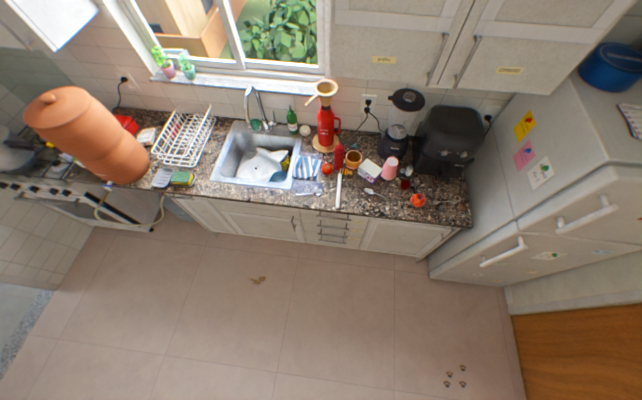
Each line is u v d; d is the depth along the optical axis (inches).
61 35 39.24
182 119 63.81
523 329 69.14
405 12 28.27
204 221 72.57
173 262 81.63
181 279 79.14
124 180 52.55
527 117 42.82
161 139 60.66
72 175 55.62
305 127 60.76
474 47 29.01
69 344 70.61
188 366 68.39
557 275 60.54
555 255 48.04
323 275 80.05
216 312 74.75
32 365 68.23
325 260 82.31
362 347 70.80
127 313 74.44
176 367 68.26
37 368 67.92
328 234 65.40
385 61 33.47
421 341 71.60
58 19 38.61
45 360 68.79
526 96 43.71
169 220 88.57
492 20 27.80
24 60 56.62
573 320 55.34
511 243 46.80
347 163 54.83
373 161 58.05
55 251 75.90
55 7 38.07
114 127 46.43
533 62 31.24
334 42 32.15
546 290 63.16
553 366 58.87
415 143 56.38
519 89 34.57
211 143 60.20
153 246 84.10
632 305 44.86
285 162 61.93
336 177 55.90
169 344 70.81
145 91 60.20
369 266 81.50
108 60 53.81
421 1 27.18
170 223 88.04
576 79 35.35
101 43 50.47
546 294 63.02
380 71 34.82
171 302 75.96
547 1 25.83
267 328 72.86
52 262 75.44
